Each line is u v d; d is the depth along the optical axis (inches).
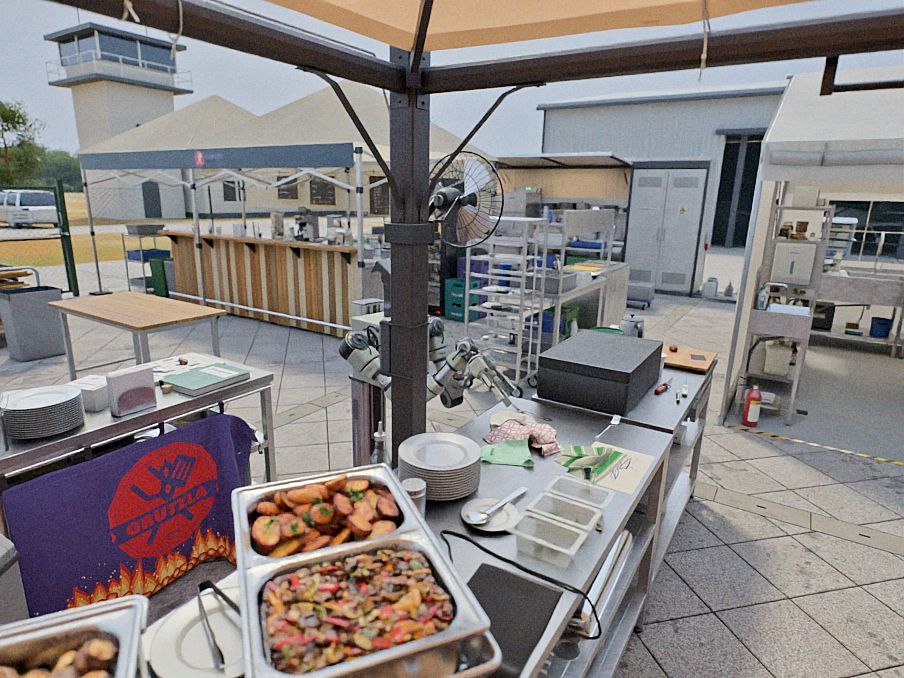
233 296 299.05
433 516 59.13
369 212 361.13
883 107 157.91
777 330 168.07
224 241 293.54
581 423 84.26
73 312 168.73
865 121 150.53
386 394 84.72
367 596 35.88
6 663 30.61
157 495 90.62
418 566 38.13
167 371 105.05
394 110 62.83
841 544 112.96
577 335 107.41
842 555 109.44
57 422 78.68
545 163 418.37
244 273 289.69
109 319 156.99
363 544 39.97
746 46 44.13
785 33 42.60
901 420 178.05
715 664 83.11
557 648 59.82
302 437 156.48
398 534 41.25
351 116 56.41
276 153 238.84
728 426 170.23
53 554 78.33
